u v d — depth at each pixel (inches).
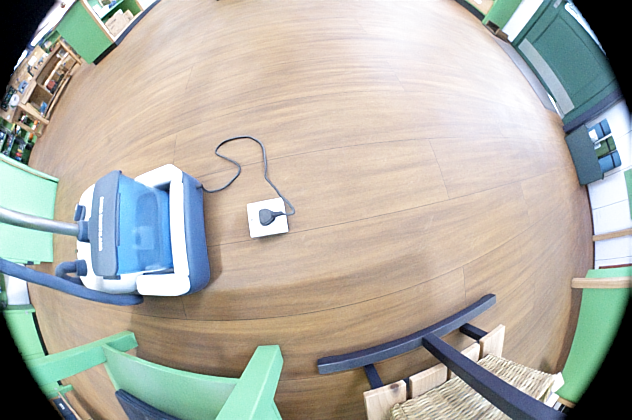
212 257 15.91
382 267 15.72
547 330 11.70
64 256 14.94
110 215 6.75
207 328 14.46
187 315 14.65
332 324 14.74
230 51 21.81
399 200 16.92
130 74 23.17
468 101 19.96
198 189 15.43
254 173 17.49
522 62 27.20
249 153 17.93
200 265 13.45
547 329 11.76
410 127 18.58
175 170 12.62
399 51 21.70
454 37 24.65
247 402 6.63
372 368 12.78
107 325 13.33
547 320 12.28
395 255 15.91
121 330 13.47
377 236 16.27
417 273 15.53
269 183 16.03
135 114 20.03
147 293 10.13
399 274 15.56
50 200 15.73
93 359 5.78
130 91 21.61
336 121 18.61
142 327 13.93
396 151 17.94
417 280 15.39
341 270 15.72
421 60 21.44
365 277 15.57
